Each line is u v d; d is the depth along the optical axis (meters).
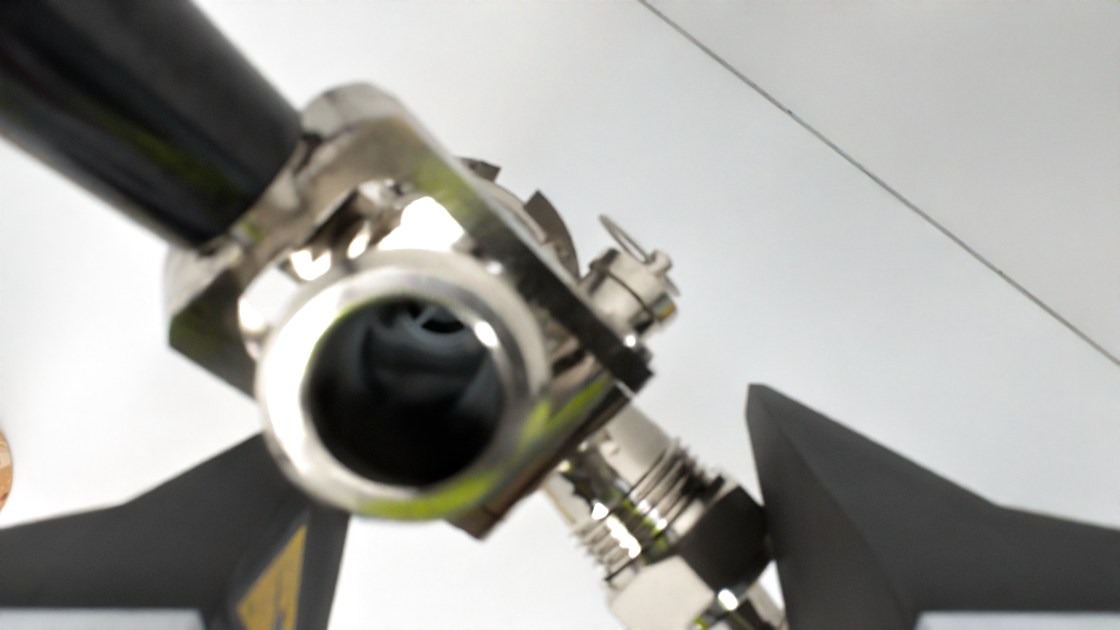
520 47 0.323
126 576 0.075
